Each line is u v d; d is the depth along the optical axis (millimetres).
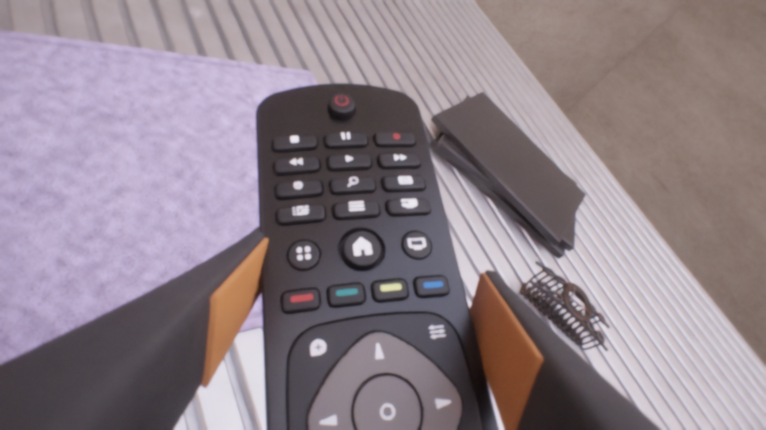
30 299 245
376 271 102
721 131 1873
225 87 425
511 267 508
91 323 55
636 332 555
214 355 75
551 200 585
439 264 106
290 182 109
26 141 295
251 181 374
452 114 583
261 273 100
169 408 61
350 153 117
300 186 109
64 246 270
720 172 1895
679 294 682
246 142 397
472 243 488
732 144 1851
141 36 412
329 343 94
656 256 721
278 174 111
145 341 54
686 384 544
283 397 88
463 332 100
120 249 286
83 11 394
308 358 92
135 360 50
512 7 1384
